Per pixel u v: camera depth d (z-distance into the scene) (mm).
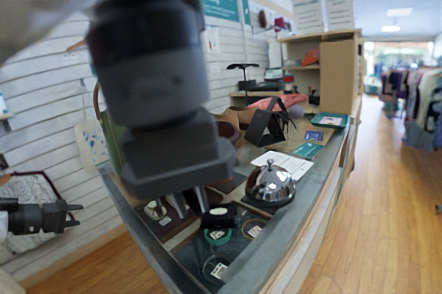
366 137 2438
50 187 834
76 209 458
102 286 912
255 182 249
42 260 902
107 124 362
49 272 933
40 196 792
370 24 4131
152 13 78
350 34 838
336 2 817
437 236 734
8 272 716
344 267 831
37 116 815
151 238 228
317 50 1020
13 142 733
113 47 82
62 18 56
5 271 701
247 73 2163
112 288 904
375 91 6015
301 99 934
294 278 400
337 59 574
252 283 155
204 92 124
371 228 1013
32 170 836
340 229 1092
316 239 535
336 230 1094
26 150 796
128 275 999
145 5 77
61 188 986
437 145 905
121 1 77
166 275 174
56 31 770
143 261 1106
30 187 750
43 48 747
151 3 78
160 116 107
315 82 1205
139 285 932
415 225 887
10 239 673
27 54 691
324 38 1006
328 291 736
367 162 1795
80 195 1088
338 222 1154
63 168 982
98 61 89
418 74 1292
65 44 833
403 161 1632
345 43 528
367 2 2620
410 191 1192
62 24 782
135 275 1000
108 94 102
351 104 603
